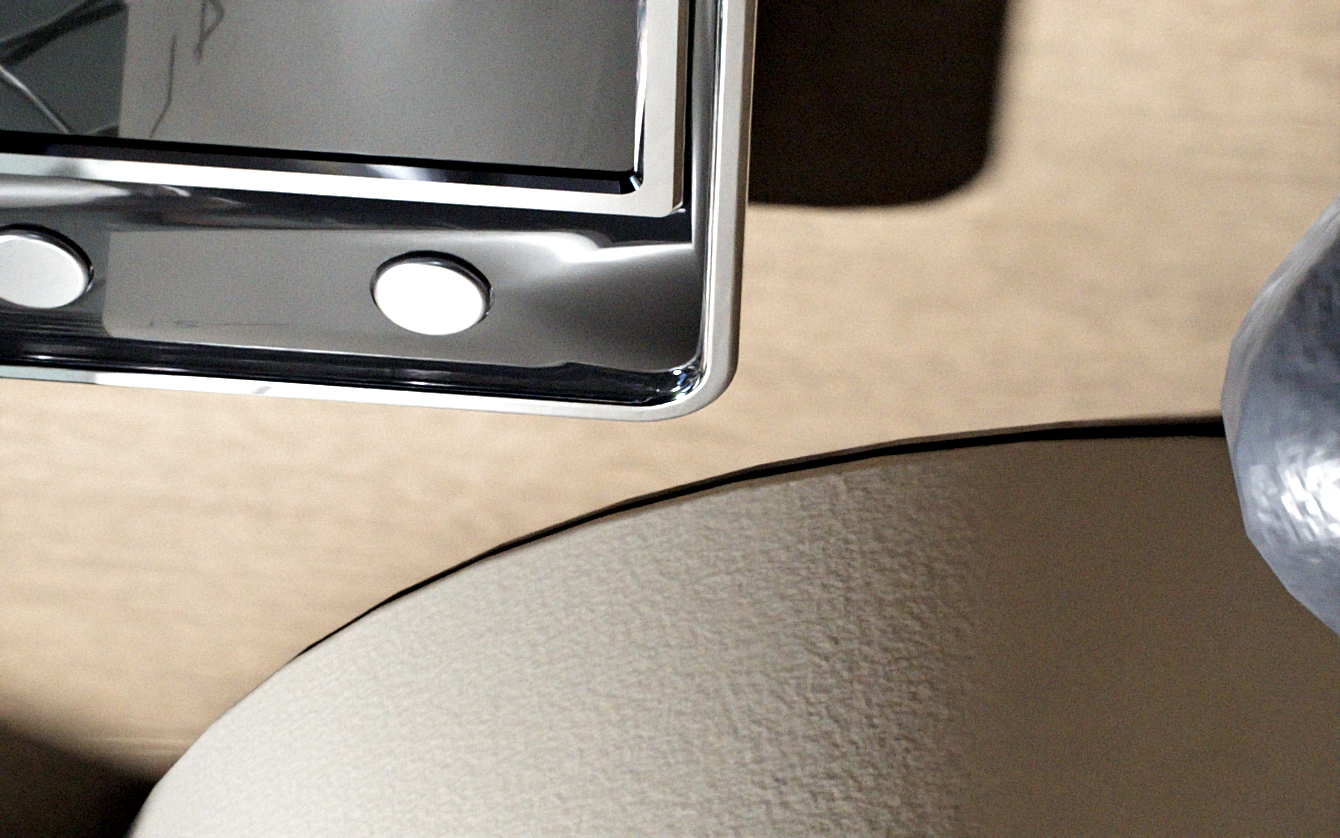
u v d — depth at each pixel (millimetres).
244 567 295
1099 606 259
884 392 271
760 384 271
